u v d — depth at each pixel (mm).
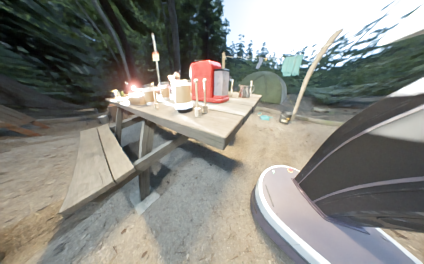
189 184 850
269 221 433
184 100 308
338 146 357
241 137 1539
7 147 1364
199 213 627
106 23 3687
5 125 1530
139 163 564
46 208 664
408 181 279
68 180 822
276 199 483
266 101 3678
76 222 571
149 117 360
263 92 3693
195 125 242
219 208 659
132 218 558
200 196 750
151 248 452
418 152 271
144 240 475
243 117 305
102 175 412
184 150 1281
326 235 364
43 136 1629
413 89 279
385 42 227
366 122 313
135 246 461
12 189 822
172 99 572
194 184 848
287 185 551
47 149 1275
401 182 284
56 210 642
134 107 459
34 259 506
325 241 352
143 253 440
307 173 477
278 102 3506
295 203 450
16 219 648
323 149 405
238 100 510
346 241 363
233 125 239
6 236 595
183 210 642
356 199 333
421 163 270
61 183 805
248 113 347
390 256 363
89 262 455
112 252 459
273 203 466
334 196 372
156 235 491
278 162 1035
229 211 635
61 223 582
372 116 307
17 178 908
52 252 506
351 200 341
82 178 401
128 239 482
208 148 1315
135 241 474
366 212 325
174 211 630
